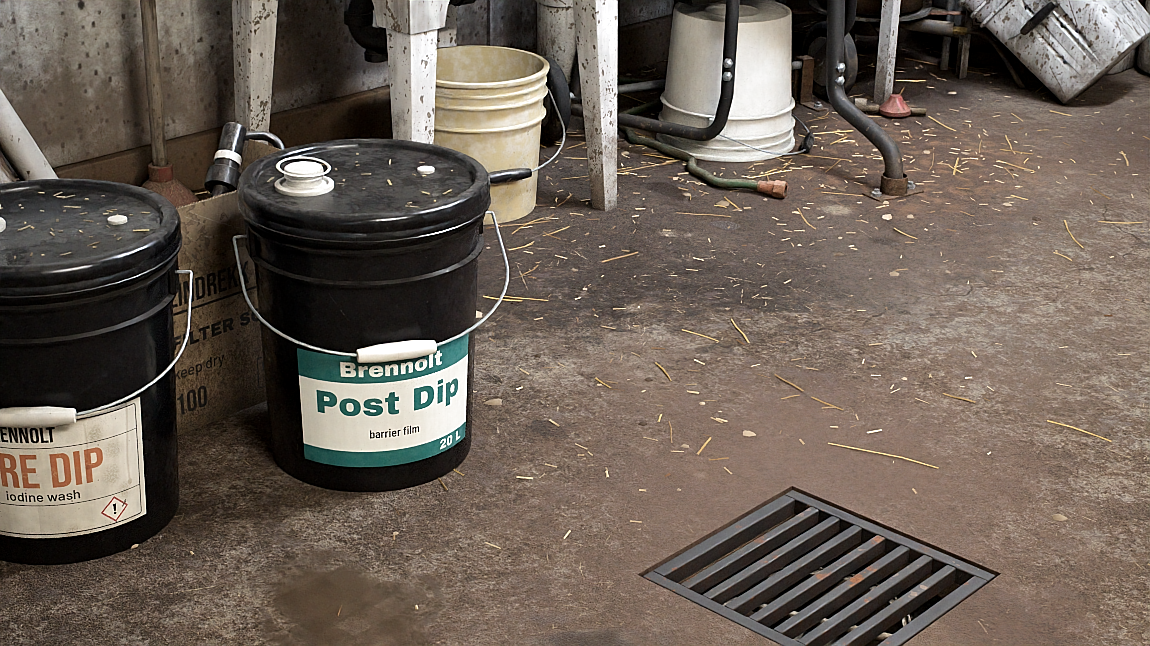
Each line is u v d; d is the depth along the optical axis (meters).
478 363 2.577
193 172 3.228
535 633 1.934
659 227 3.117
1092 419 2.448
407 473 2.219
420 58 2.753
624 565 2.068
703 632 1.942
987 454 2.345
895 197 3.280
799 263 2.970
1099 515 2.200
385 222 2.056
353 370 2.142
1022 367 2.602
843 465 2.308
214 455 2.299
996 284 2.901
